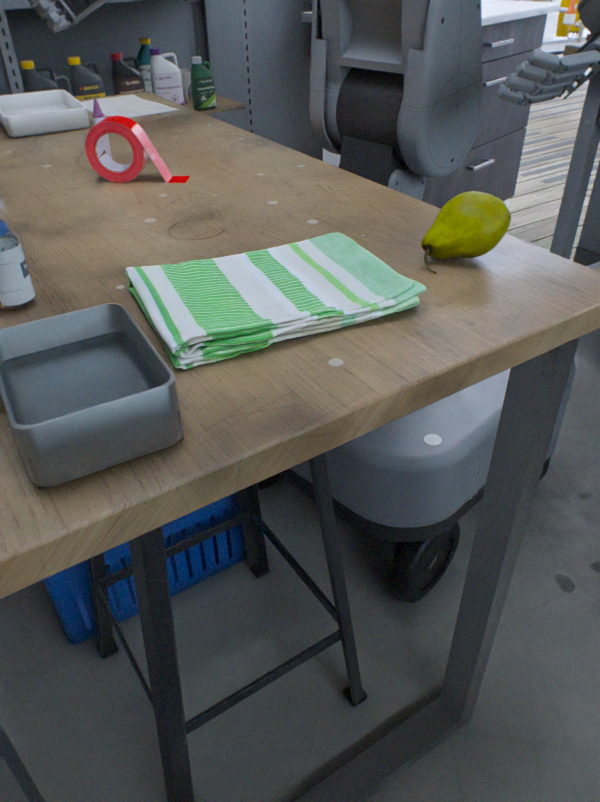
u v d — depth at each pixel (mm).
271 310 555
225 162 957
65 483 397
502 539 797
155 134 1101
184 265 620
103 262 668
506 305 576
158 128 1135
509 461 738
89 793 991
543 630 1208
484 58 2264
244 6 2338
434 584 1274
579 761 1017
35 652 1189
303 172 909
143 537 692
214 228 740
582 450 1624
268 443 425
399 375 487
